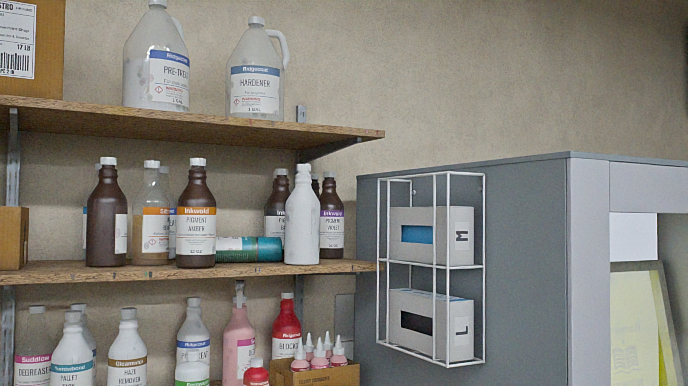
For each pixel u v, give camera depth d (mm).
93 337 1478
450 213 1251
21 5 1194
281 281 1808
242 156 1763
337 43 1927
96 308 1560
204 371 1310
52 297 1513
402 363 1532
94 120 1298
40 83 1207
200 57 1713
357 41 1963
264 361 1774
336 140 1592
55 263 1398
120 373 1356
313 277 1859
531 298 1155
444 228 1265
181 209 1312
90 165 1565
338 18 1932
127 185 1607
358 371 1589
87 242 1315
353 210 1935
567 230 1086
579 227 1087
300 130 1416
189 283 1677
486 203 1274
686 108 2800
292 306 1730
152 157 1640
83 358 1327
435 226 1266
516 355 1185
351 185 1934
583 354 1082
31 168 1500
